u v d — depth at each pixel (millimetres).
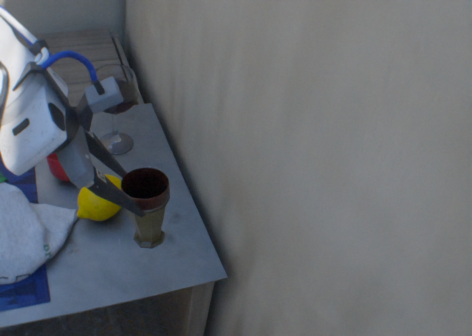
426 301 335
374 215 384
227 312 824
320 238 475
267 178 574
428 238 326
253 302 689
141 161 894
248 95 587
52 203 774
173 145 993
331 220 450
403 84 326
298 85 468
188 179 921
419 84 311
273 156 548
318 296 497
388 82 341
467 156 281
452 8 269
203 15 695
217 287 856
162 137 960
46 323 1177
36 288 642
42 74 388
